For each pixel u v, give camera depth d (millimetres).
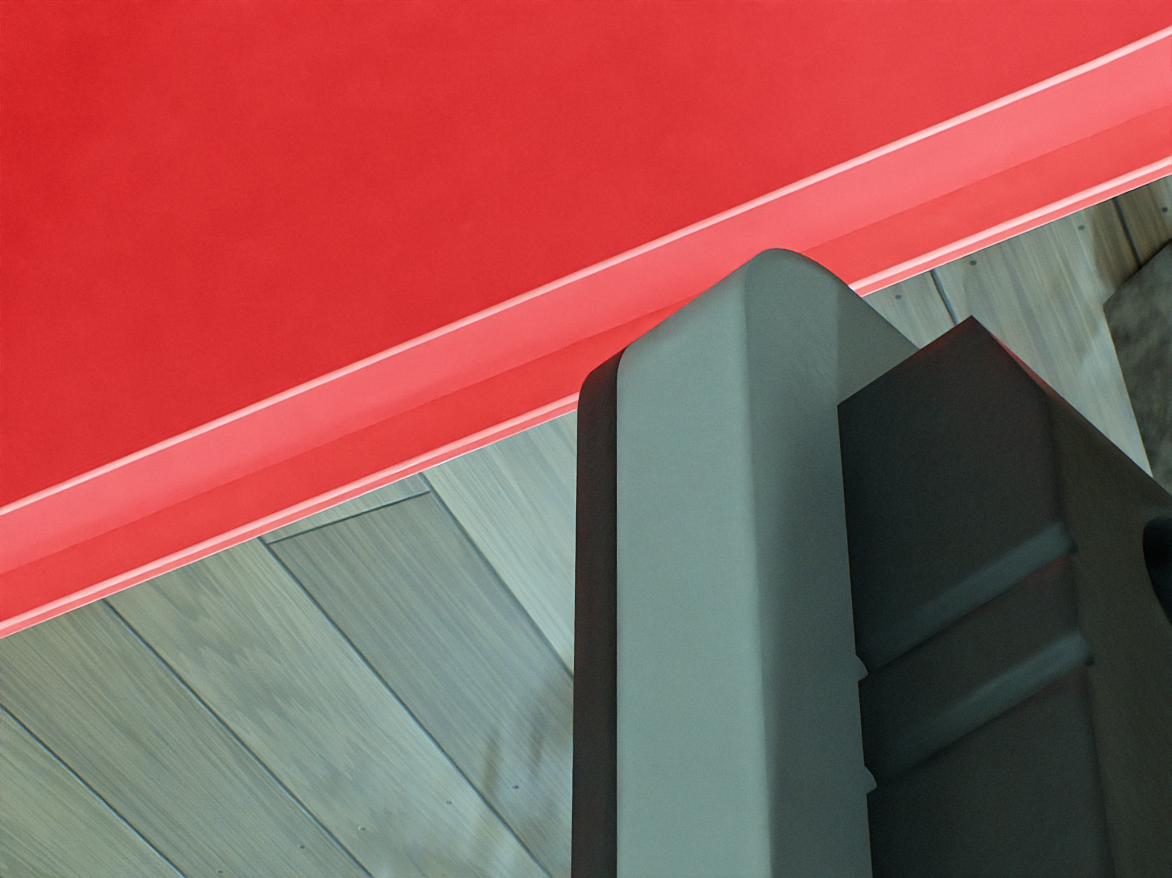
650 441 97
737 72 237
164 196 255
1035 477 90
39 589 252
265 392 242
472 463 1995
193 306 249
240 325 246
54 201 260
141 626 2087
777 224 233
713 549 91
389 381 242
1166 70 226
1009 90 226
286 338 244
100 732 2182
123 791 2247
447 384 243
